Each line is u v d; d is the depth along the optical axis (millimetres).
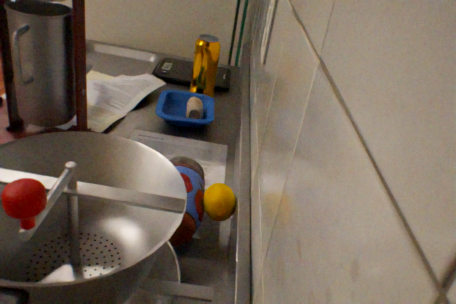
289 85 387
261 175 491
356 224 166
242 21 3052
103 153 456
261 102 627
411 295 116
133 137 816
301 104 316
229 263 541
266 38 656
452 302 97
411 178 126
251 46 1159
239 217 528
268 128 494
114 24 1325
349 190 180
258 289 383
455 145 106
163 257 481
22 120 775
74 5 630
